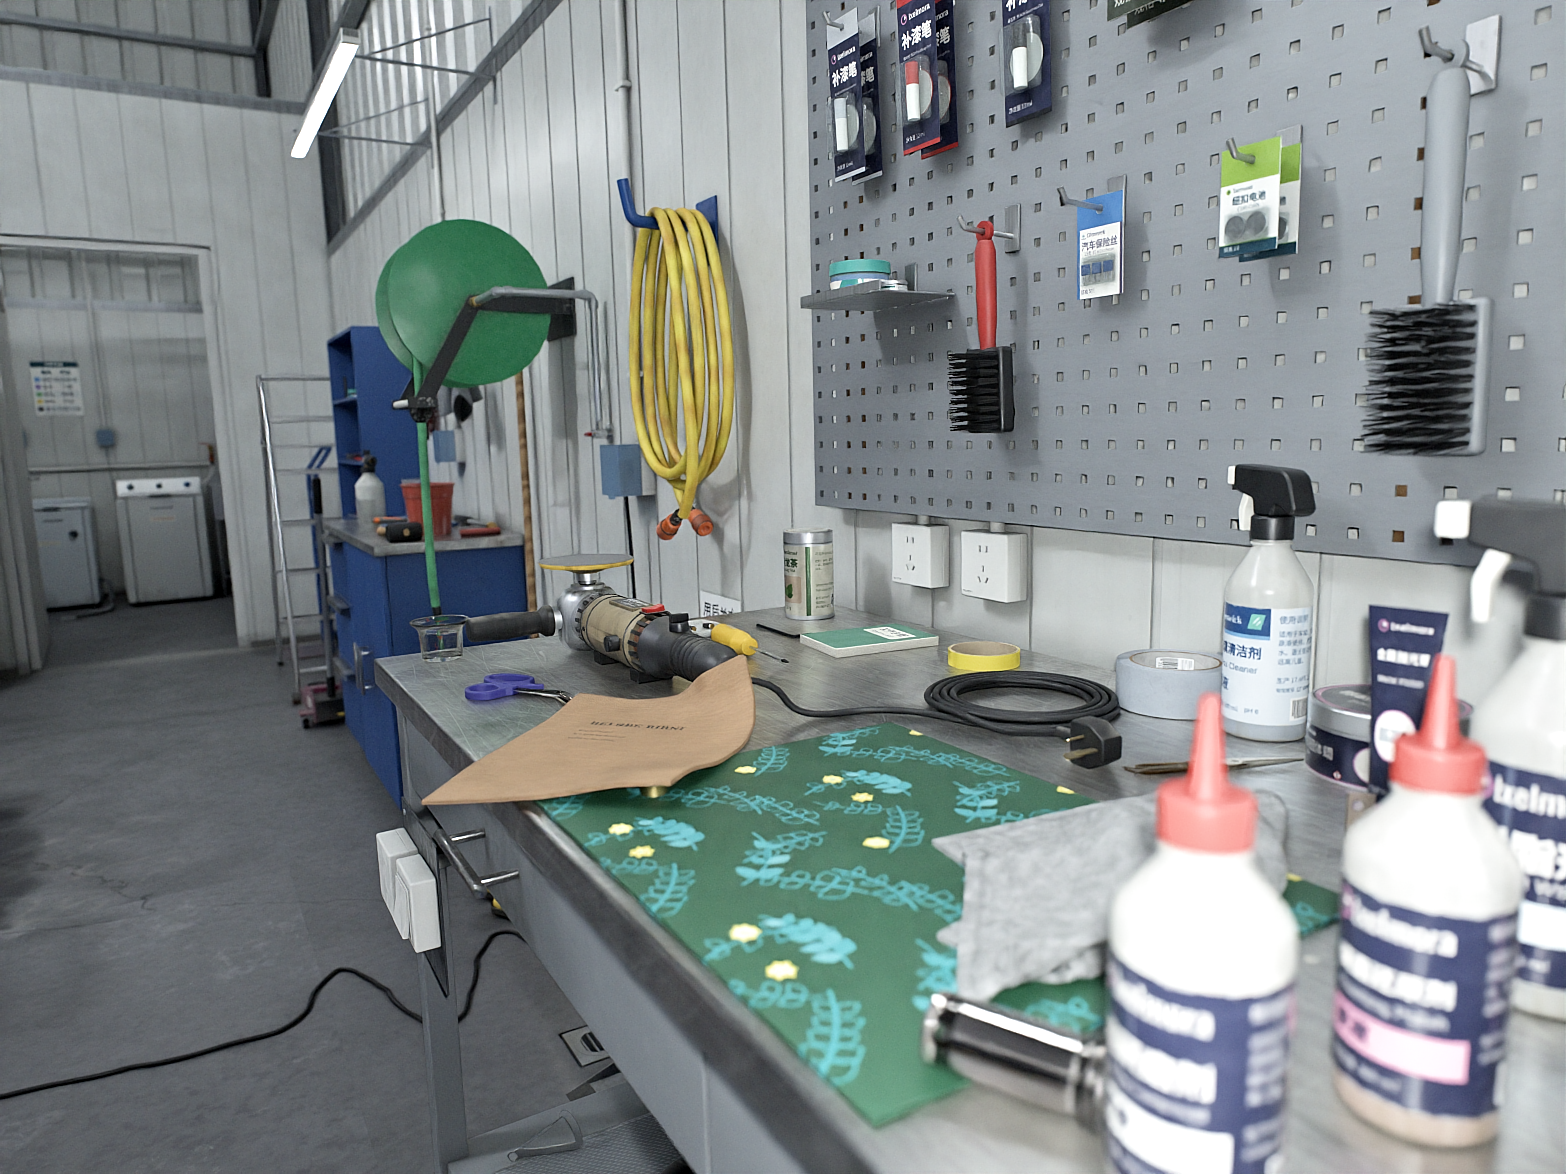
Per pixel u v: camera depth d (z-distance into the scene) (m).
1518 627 0.826
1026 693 1.073
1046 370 1.171
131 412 7.967
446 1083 1.385
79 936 2.498
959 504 1.323
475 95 3.118
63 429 7.759
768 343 1.785
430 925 1.193
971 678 1.089
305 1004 2.170
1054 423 1.169
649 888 0.628
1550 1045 0.457
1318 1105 0.421
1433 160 0.753
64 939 2.484
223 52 8.049
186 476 8.205
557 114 2.547
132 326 7.905
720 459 1.894
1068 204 1.120
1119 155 1.056
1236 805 0.341
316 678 5.144
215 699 4.775
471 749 0.931
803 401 1.706
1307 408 0.910
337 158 5.762
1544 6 0.730
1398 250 0.831
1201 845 0.341
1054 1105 0.406
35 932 2.524
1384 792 0.677
